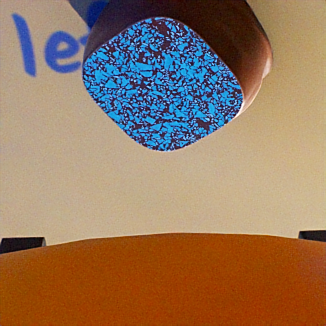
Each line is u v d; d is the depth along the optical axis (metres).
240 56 0.164
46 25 0.185
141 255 0.057
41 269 0.057
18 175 0.212
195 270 0.054
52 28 0.185
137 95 0.169
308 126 0.187
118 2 0.170
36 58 0.191
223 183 0.201
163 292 0.052
